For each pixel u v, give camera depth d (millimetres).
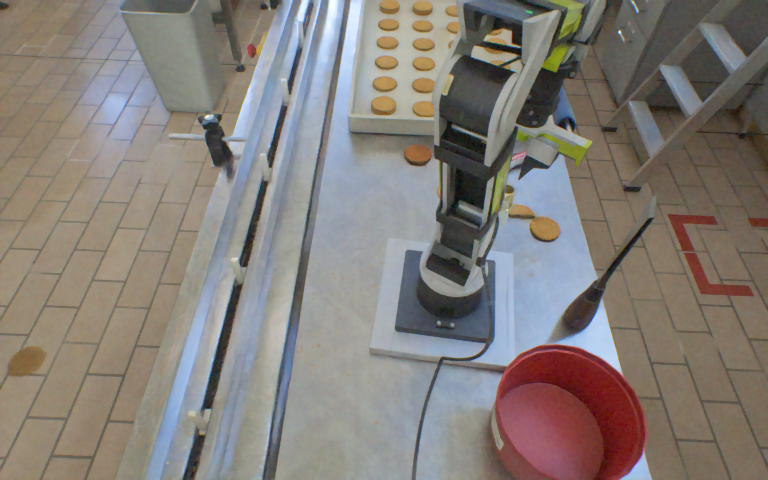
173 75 2301
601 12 600
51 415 1541
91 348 1683
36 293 1810
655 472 1484
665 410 1602
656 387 1649
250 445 638
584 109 2573
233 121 2441
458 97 414
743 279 1931
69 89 2570
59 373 1626
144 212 2064
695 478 1477
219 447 608
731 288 1903
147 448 632
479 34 442
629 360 1707
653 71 2191
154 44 2172
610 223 2092
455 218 629
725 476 1484
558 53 591
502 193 575
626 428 599
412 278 765
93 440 1499
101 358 1661
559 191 935
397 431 654
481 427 660
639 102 2297
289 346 760
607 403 636
